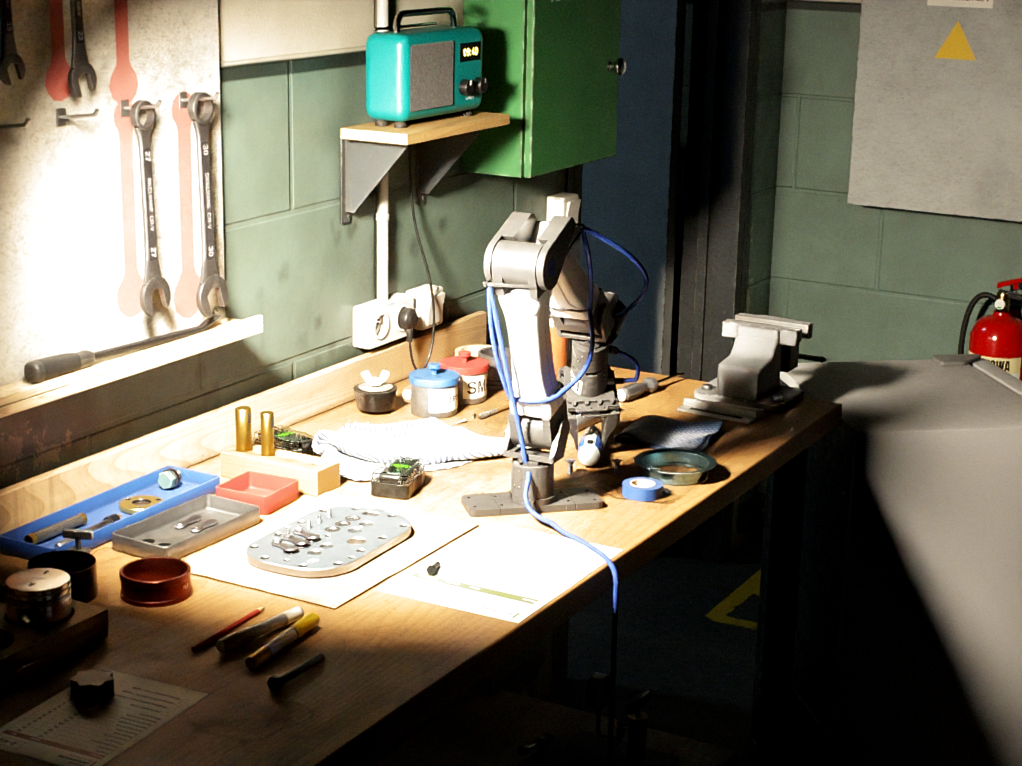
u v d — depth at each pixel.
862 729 3.341
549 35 3.318
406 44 2.949
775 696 3.301
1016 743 3.407
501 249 2.474
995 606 3.319
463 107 3.130
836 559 3.301
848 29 4.672
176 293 2.698
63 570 2.305
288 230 2.954
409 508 2.613
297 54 2.903
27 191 2.398
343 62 3.018
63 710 1.957
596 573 2.384
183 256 2.699
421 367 3.335
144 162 2.533
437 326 3.417
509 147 3.344
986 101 4.392
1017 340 4.495
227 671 2.063
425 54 2.992
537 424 2.590
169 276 2.680
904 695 3.337
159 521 2.500
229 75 2.760
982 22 4.354
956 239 4.657
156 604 2.238
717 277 4.731
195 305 2.742
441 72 3.043
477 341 3.504
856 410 3.311
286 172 2.925
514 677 3.929
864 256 4.790
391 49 2.953
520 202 3.629
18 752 1.861
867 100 4.538
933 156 4.488
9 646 2.036
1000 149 4.402
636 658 4.303
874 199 4.588
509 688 3.916
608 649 4.351
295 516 2.559
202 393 2.820
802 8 4.720
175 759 1.854
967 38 4.380
